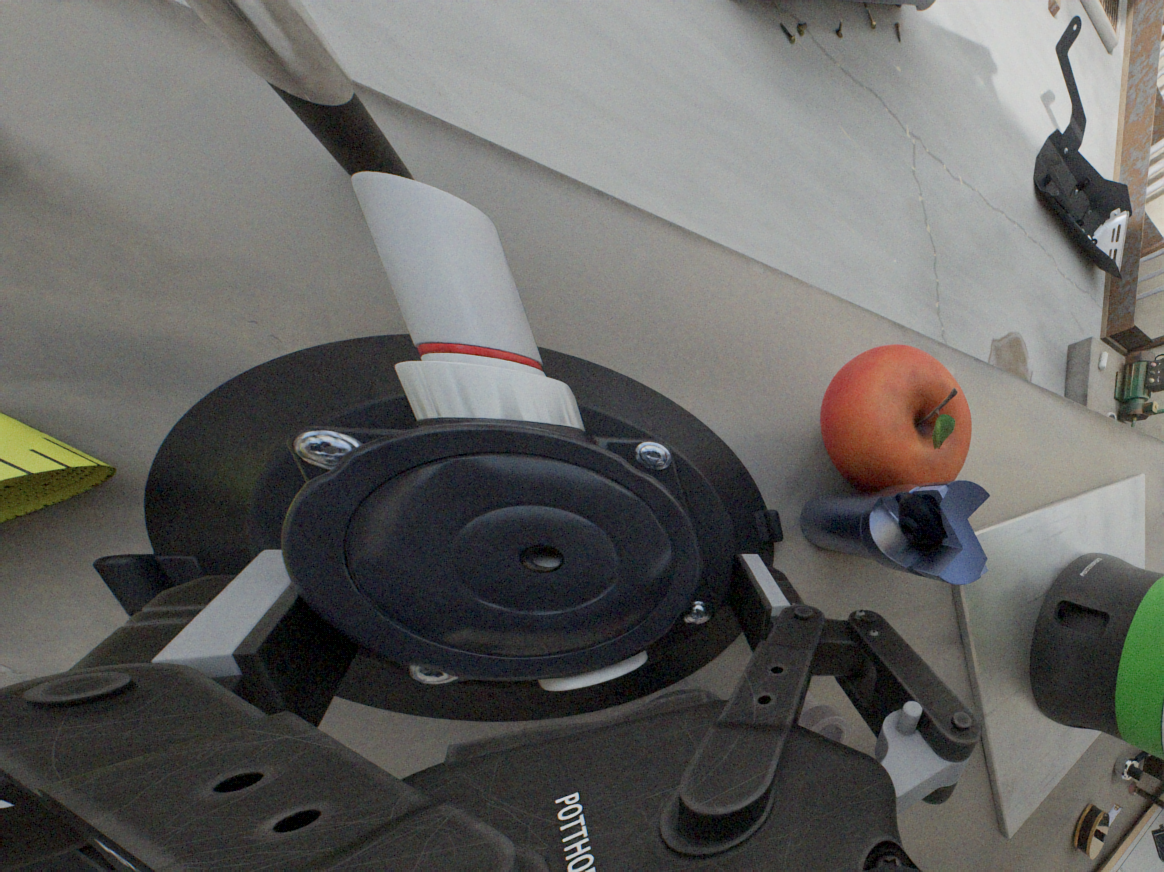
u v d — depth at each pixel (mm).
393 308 89
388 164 79
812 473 160
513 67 540
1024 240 1269
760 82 731
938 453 140
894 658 106
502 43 531
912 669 104
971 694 252
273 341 80
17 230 64
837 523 128
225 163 74
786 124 770
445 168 90
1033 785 305
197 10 54
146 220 70
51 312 66
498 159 95
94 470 69
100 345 69
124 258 70
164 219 71
